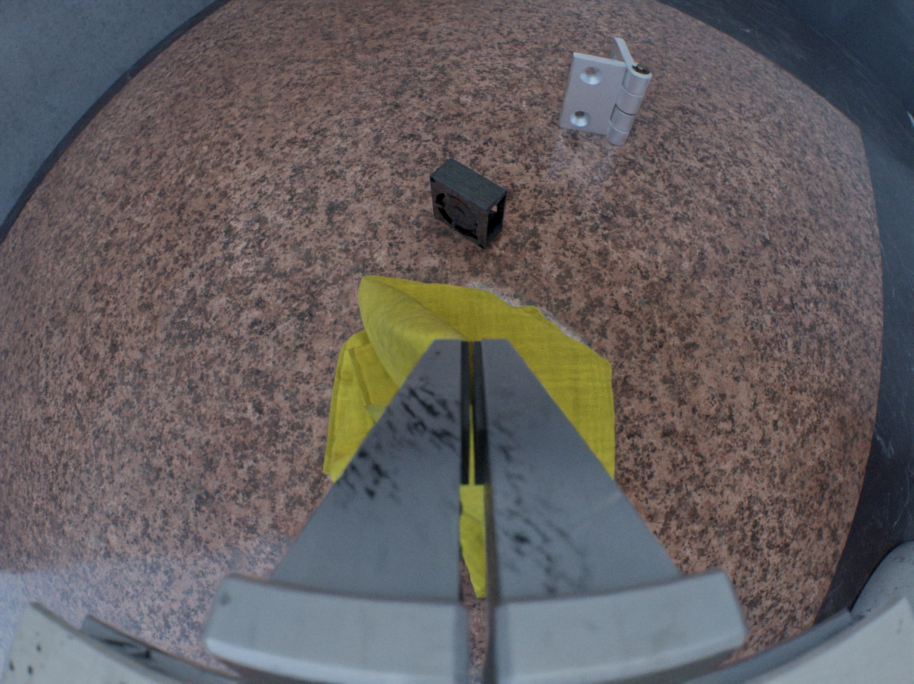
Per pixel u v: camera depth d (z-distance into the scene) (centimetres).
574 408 23.4
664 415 24.4
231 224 29.5
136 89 38.8
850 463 22.3
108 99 39.3
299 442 24.2
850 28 85.5
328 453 23.8
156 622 19.6
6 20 18.2
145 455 23.7
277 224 29.3
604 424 23.1
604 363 23.7
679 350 25.7
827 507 21.4
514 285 27.3
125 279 28.4
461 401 8.5
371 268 27.9
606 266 27.7
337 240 28.7
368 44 37.2
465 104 33.2
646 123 32.7
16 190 39.6
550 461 6.7
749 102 35.1
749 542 21.3
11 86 27.7
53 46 31.1
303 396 25.1
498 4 40.1
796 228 29.2
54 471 22.8
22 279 29.3
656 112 33.3
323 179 30.6
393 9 40.1
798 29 47.0
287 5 42.7
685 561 21.3
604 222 28.9
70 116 43.5
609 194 29.8
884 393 24.0
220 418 24.6
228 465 23.6
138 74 40.4
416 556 5.0
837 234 29.3
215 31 42.0
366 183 30.3
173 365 25.8
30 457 23.0
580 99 28.8
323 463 23.8
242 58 38.1
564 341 23.9
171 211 30.4
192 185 31.3
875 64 88.9
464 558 21.3
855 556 19.7
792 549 20.7
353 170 30.8
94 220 31.0
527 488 6.1
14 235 31.9
